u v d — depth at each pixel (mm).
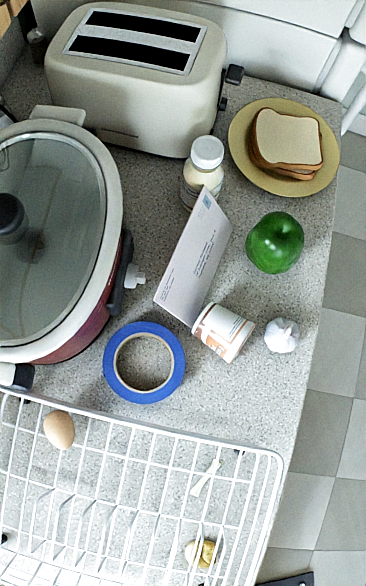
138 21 529
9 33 628
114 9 548
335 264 1623
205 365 622
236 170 681
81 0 597
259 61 687
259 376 624
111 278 505
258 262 603
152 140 623
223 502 587
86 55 500
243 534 579
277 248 557
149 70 500
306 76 692
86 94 542
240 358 627
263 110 663
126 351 620
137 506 579
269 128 663
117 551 564
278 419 613
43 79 698
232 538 577
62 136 478
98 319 529
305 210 675
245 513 562
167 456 596
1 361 430
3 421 572
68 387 606
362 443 1502
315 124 664
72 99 562
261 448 490
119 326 626
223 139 690
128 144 651
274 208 672
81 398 604
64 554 536
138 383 612
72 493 558
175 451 576
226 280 647
